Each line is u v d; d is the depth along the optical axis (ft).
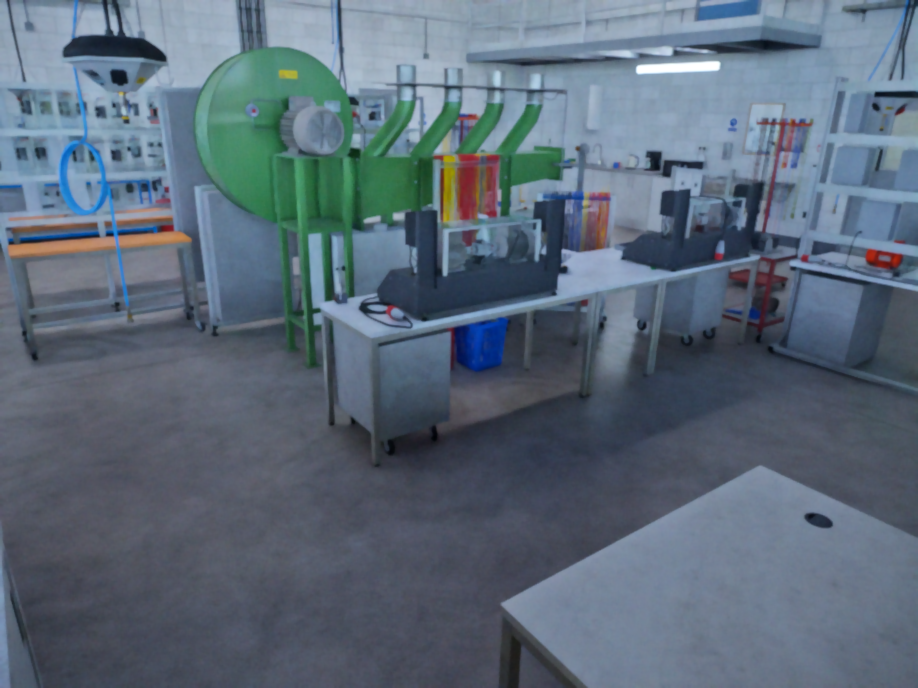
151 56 7.540
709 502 6.023
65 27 26.854
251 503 9.882
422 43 36.545
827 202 27.631
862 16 25.261
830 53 26.453
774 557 5.290
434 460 11.197
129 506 9.748
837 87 14.644
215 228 15.738
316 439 11.825
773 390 14.337
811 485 10.666
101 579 8.243
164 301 19.924
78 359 15.290
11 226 15.709
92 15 27.270
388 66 35.751
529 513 9.773
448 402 11.607
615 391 14.122
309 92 14.743
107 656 7.097
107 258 18.561
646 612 4.679
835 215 27.465
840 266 15.173
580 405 13.413
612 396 13.870
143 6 28.238
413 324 10.533
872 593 4.911
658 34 27.705
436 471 10.858
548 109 40.003
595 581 4.978
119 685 6.747
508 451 11.542
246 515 9.590
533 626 4.531
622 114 35.508
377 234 16.322
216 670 6.949
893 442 12.139
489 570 8.544
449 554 8.836
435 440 11.763
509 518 9.643
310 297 14.592
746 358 16.197
